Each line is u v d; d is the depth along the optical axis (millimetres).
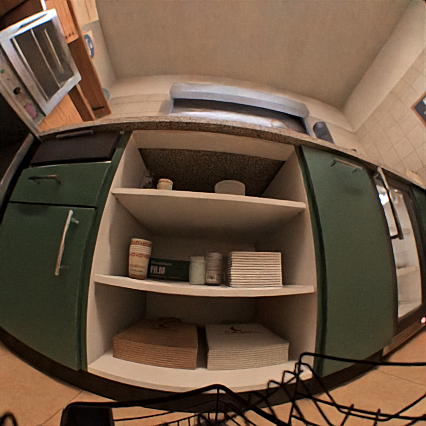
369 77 1128
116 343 364
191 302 832
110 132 496
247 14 927
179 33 1157
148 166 737
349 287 371
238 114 1388
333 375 312
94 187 411
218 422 83
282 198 658
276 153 593
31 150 516
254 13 906
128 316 565
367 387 225
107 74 1405
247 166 716
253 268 472
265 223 642
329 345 311
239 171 756
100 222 399
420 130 712
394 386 166
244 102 1352
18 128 372
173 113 1323
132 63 1447
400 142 980
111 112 1318
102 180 421
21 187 386
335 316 341
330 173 509
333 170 517
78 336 280
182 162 710
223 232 793
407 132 867
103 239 415
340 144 1477
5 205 607
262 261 482
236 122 517
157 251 911
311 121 1550
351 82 1370
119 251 518
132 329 467
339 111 1810
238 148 588
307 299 417
